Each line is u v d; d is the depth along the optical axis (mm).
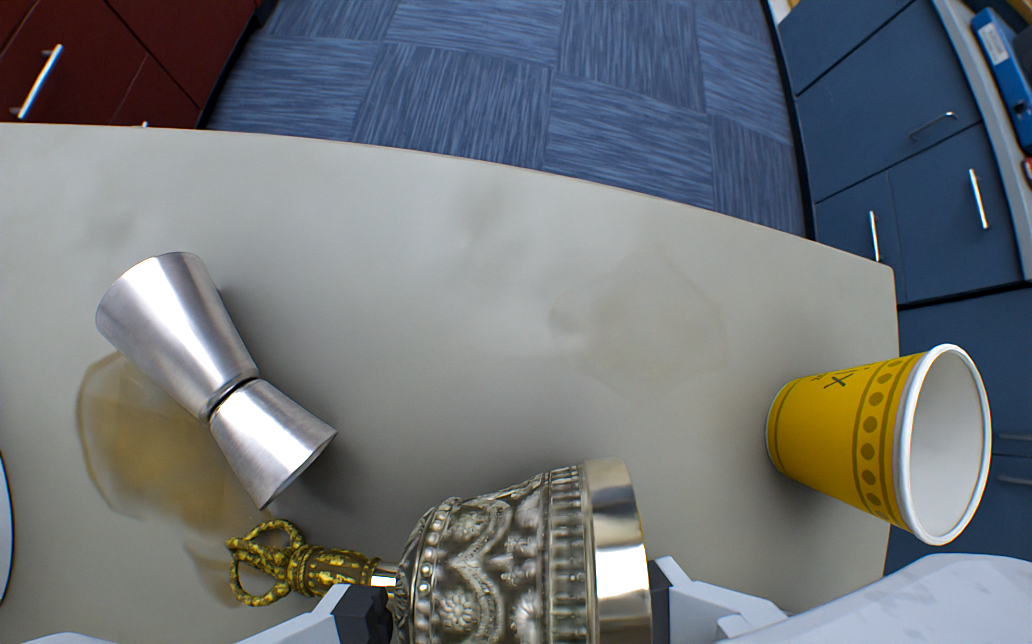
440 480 145
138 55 620
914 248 829
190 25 747
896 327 206
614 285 172
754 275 188
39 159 130
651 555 153
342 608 77
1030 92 540
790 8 1490
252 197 150
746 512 165
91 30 484
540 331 163
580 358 164
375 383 147
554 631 71
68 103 487
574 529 88
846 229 1078
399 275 157
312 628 68
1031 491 468
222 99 1031
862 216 1015
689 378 171
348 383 145
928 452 127
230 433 103
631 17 1385
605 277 172
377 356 149
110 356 125
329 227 155
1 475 101
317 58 1114
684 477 162
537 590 78
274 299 145
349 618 74
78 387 120
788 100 1449
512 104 1201
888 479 99
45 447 111
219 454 130
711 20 1484
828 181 1163
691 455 165
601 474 104
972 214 665
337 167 160
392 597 103
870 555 174
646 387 167
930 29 734
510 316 162
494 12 1267
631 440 161
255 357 140
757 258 190
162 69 706
